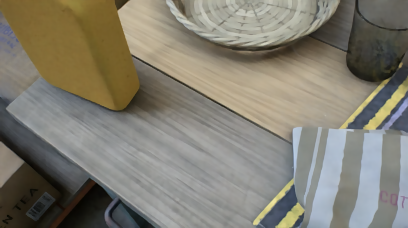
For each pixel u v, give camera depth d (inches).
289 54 19.48
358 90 17.96
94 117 17.80
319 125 16.95
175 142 16.81
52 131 17.46
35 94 18.76
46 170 42.14
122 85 16.15
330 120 17.07
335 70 18.72
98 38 13.31
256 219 14.46
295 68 18.92
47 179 41.50
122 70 15.68
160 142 16.84
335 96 17.82
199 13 21.40
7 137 44.88
